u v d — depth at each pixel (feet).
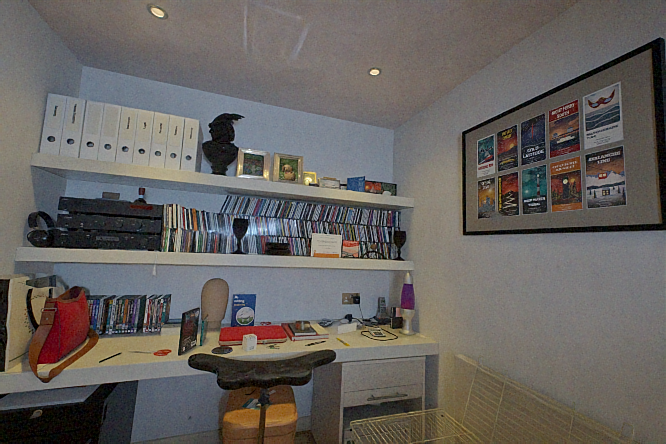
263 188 5.816
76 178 5.570
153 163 5.333
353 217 7.079
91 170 4.924
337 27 4.517
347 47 4.948
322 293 7.168
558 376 3.753
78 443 3.991
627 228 3.164
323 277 7.208
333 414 5.503
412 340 5.829
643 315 3.058
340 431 5.193
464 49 4.869
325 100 6.754
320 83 6.067
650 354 2.992
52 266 5.489
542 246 4.056
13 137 4.310
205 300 5.997
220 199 6.573
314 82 6.042
